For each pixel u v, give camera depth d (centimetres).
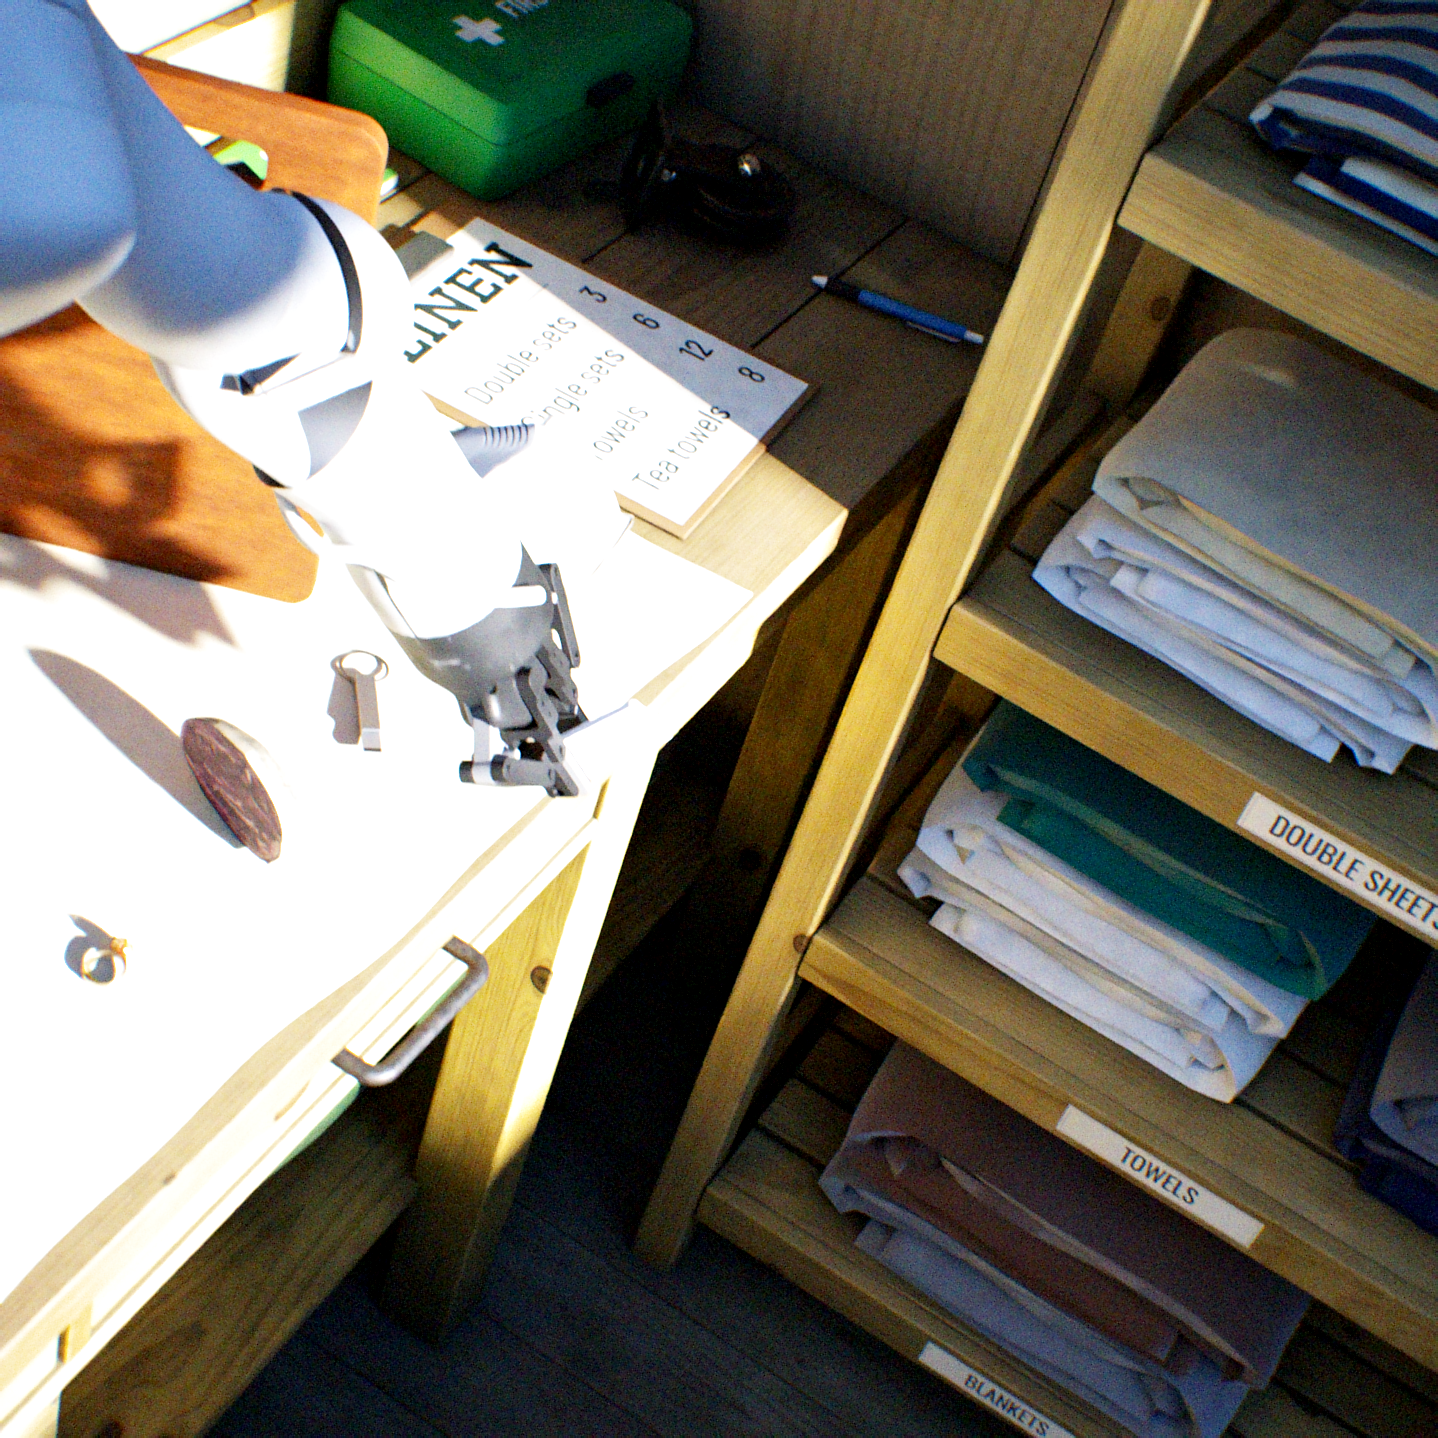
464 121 169.4
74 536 134.9
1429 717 150.0
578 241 172.6
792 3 182.8
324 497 95.3
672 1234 211.4
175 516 133.1
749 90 189.1
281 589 136.3
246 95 114.2
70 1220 105.0
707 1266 217.5
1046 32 173.4
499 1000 171.8
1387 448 160.9
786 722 211.7
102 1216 105.6
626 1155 224.1
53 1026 112.1
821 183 187.5
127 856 120.7
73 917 117.0
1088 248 136.7
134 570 135.9
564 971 169.1
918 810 193.6
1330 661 151.7
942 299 179.6
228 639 133.8
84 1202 105.8
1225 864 168.8
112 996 114.2
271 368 89.4
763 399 163.4
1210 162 132.8
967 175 183.1
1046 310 140.4
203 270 75.5
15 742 124.3
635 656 141.4
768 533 153.4
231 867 121.9
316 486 94.7
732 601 147.4
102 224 58.8
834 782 170.5
